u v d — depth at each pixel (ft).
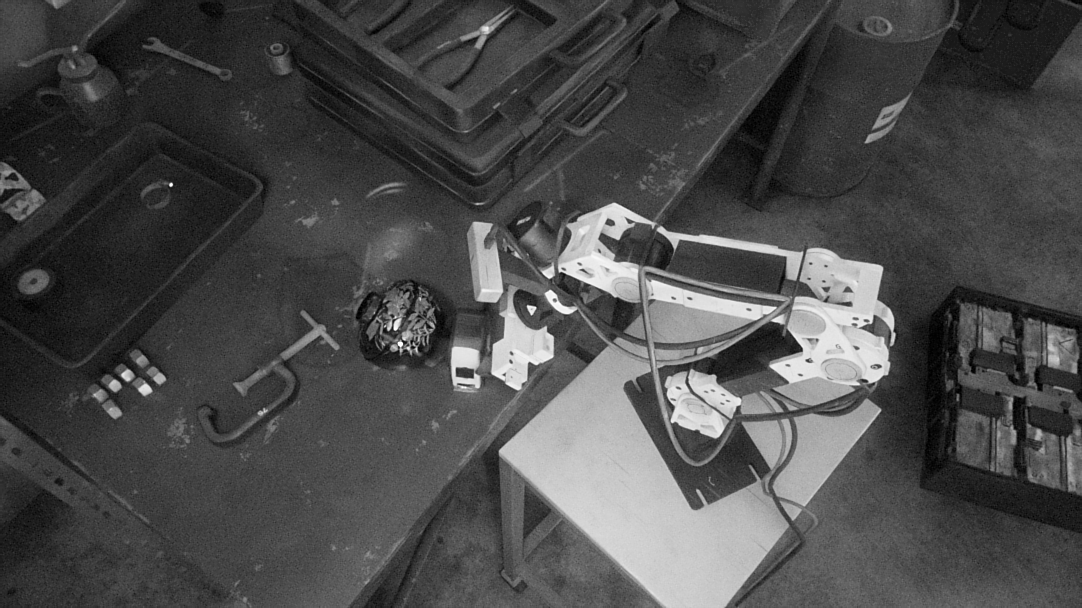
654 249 2.894
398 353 3.367
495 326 3.778
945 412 6.443
